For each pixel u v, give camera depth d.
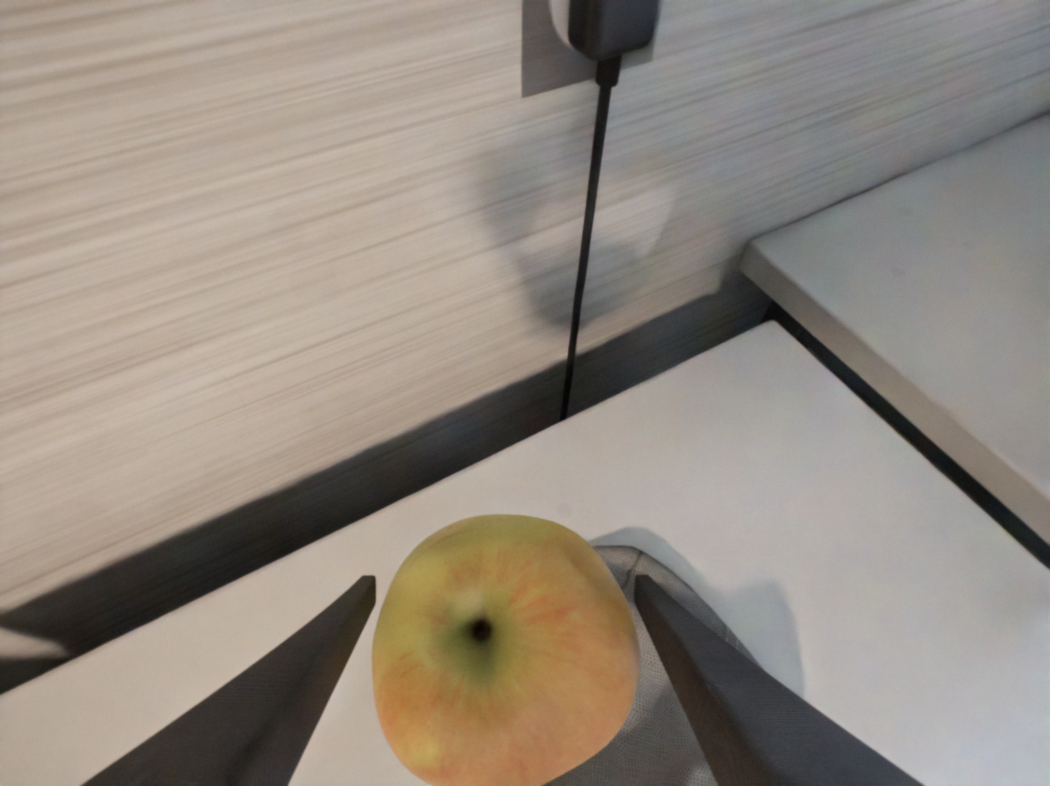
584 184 0.324
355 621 0.124
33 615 0.363
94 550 0.346
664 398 0.372
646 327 0.496
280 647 0.104
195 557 0.407
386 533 0.317
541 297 0.385
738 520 0.324
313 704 0.098
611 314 0.449
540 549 0.132
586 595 0.126
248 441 0.343
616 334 0.478
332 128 0.228
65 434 0.273
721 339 0.605
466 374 0.408
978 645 0.287
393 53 0.218
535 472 0.340
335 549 0.311
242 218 0.237
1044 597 0.301
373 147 0.243
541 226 0.332
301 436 0.365
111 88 0.183
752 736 0.080
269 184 0.232
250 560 0.450
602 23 0.228
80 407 0.266
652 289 0.452
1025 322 0.415
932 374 0.386
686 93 0.312
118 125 0.191
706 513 0.326
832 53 0.349
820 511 0.328
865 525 0.323
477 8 0.222
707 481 0.338
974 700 0.273
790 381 0.382
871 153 0.468
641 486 0.335
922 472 0.343
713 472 0.341
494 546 0.135
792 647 0.285
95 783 0.069
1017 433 0.360
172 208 0.220
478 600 0.133
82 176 0.197
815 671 0.279
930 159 0.534
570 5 0.235
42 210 0.199
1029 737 0.264
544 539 0.134
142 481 0.323
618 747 0.245
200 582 0.436
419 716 0.118
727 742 0.084
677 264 0.443
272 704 0.086
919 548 0.316
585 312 0.427
